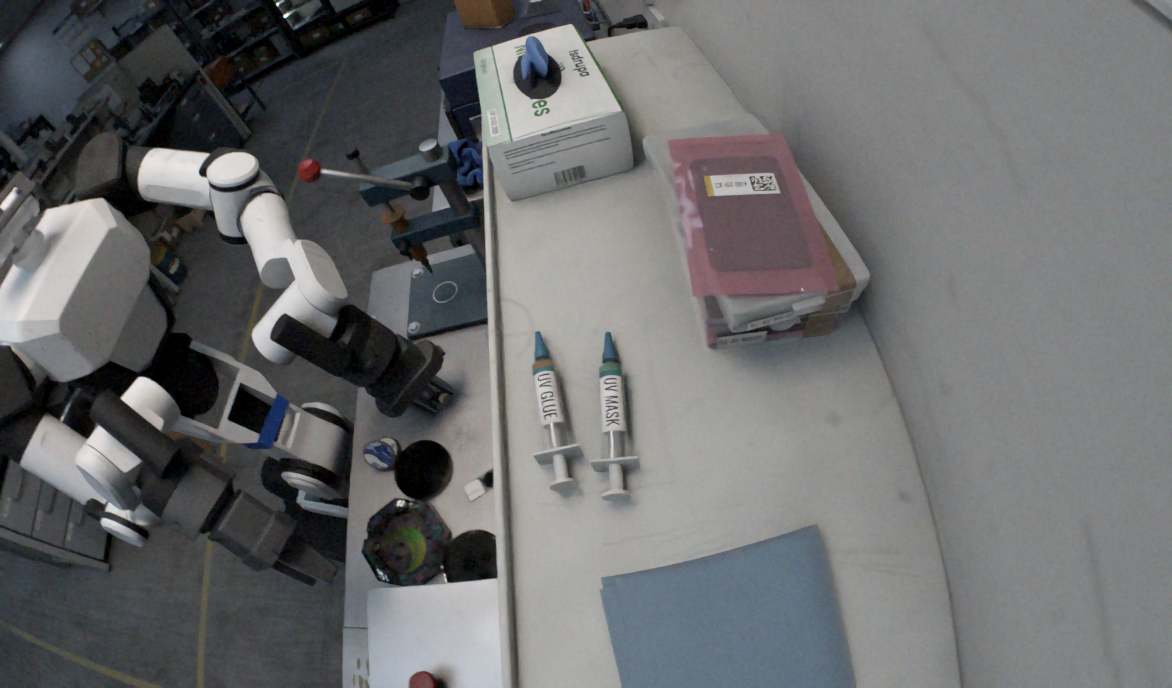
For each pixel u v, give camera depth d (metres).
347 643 0.637
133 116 2.953
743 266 0.270
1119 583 0.075
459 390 0.772
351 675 0.613
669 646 0.243
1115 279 0.078
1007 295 0.142
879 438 0.257
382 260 2.284
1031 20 0.075
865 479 0.251
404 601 0.544
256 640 1.598
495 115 0.413
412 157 0.623
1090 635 0.085
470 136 0.946
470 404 0.754
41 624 2.017
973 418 0.182
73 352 0.542
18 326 0.466
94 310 0.569
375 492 0.736
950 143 0.154
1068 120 0.079
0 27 2.497
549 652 0.268
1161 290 0.057
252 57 4.375
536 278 0.396
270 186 0.638
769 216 0.279
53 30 3.451
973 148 0.139
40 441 0.497
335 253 2.433
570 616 0.275
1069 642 0.097
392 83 3.238
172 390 0.799
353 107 3.241
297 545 0.464
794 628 0.218
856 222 0.277
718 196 0.298
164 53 2.831
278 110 3.784
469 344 0.806
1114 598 0.076
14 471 1.582
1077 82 0.068
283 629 1.589
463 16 0.883
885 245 0.246
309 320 0.557
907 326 0.240
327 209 2.660
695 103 0.442
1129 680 0.057
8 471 1.555
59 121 4.575
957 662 0.180
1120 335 0.079
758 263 0.267
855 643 0.212
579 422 0.329
